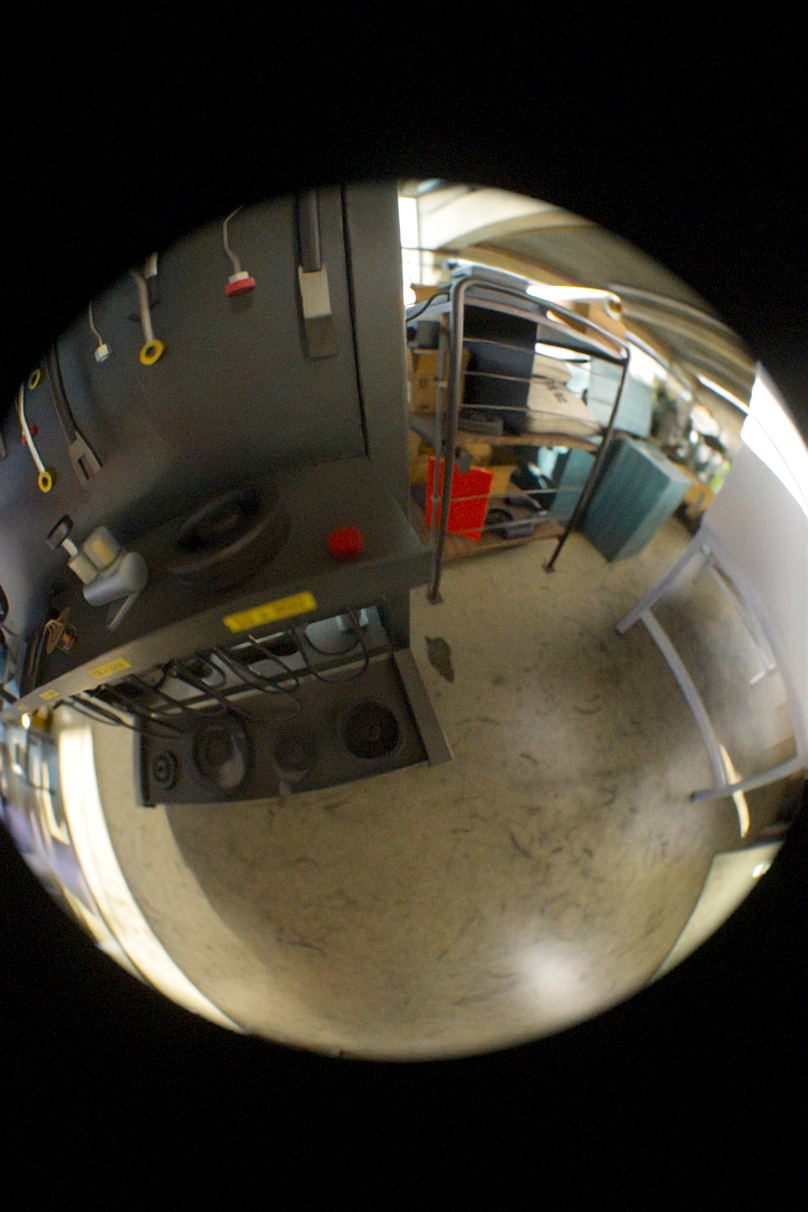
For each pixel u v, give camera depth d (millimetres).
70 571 227
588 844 569
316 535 226
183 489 262
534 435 666
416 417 736
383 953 400
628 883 408
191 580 177
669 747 697
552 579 1228
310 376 215
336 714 762
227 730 683
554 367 550
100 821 492
